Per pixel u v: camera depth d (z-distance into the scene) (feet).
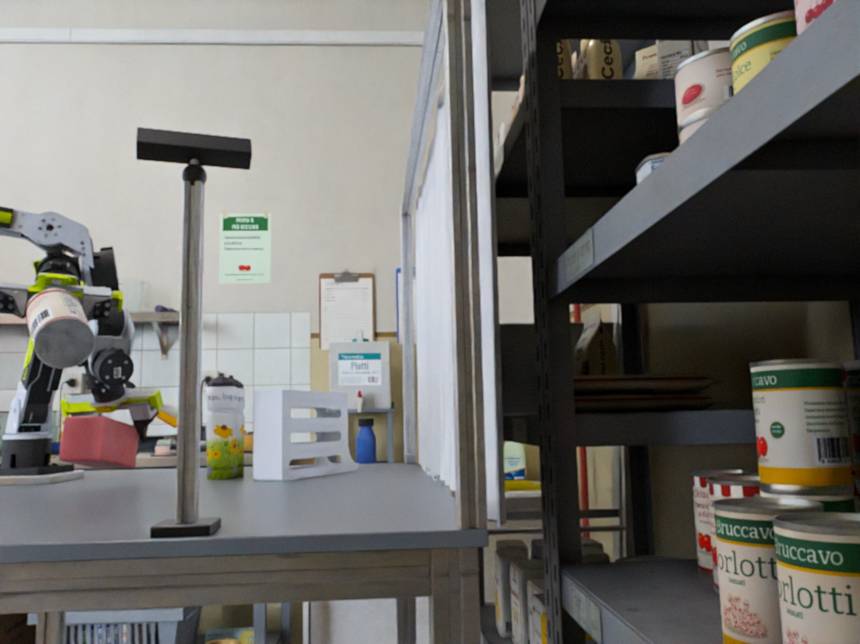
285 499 3.640
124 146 10.254
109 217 10.108
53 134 10.222
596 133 3.856
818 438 2.037
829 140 1.587
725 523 1.745
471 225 2.662
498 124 10.596
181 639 8.261
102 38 10.354
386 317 10.129
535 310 3.197
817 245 2.585
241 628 8.926
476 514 2.540
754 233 2.393
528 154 3.301
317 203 10.293
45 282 3.639
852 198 2.024
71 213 10.087
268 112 10.434
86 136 10.244
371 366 9.153
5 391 9.721
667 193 1.733
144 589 2.450
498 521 2.537
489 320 2.826
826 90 1.112
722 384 4.775
